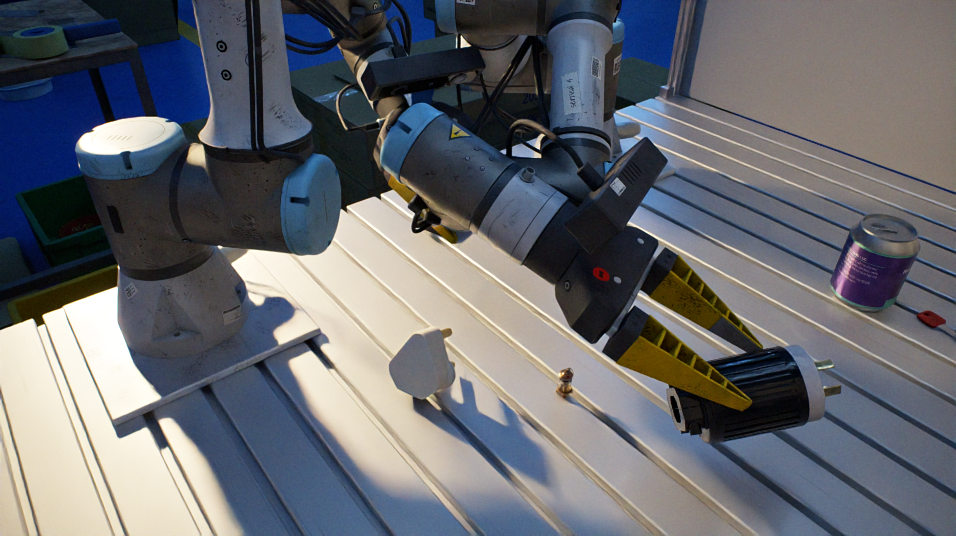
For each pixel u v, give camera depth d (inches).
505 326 27.26
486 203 18.89
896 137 37.70
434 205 20.12
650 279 20.31
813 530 19.62
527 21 25.03
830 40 38.64
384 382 24.68
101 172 21.45
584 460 21.76
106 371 24.67
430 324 27.39
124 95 134.93
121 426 22.97
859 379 24.70
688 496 20.62
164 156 22.00
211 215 21.65
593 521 19.92
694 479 21.13
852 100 38.89
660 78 111.71
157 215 22.06
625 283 18.08
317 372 25.12
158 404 23.57
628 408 23.60
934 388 24.35
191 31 171.62
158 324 24.65
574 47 23.88
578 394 24.30
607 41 24.43
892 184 37.10
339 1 25.49
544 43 32.83
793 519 19.93
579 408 23.61
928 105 35.80
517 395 24.13
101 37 67.71
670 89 47.38
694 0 44.34
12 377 24.91
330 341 26.54
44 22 72.55
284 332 26.45
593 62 23.75
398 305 29.15
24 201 83.73
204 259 24.90
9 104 131.48
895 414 23.69
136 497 20.63
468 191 18.95
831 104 39.95
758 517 19.99
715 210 34.79
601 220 15.96
